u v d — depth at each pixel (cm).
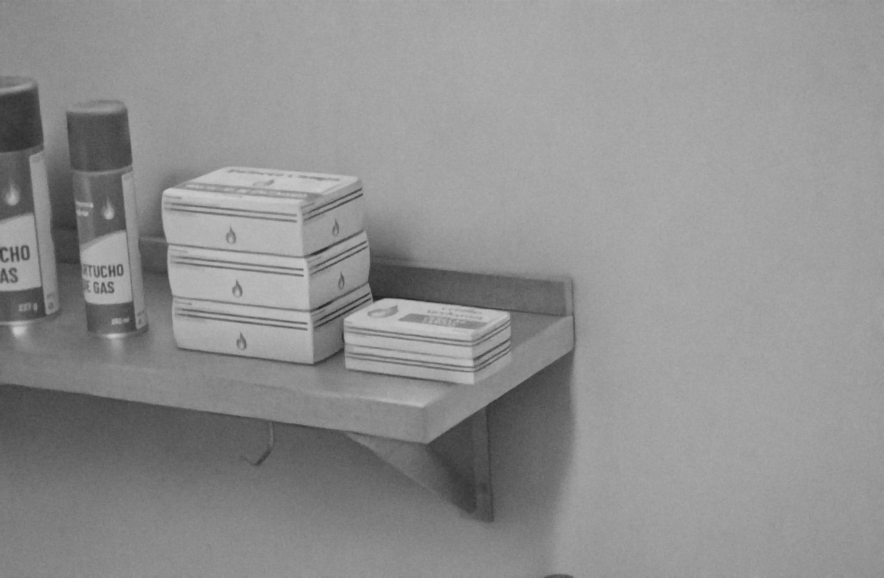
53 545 226.0
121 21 205.3
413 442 172.2
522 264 191.8
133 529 220.4
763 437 185.2
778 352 182.6
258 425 209.7
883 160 174.2
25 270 194.3
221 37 200.5
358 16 193.2
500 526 199.8
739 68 177.9
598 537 195.2
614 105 183.9
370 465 204.8
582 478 194.5
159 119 206.1
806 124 176.4
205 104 203.2
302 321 180.6
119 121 186.6
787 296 180.9
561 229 189.2
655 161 183.4
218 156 204.0
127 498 219.7
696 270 184.2
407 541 205.0
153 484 217.7
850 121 174.6
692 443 188.5
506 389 181.6
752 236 181.0
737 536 188.7
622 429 191.3
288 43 197.3
